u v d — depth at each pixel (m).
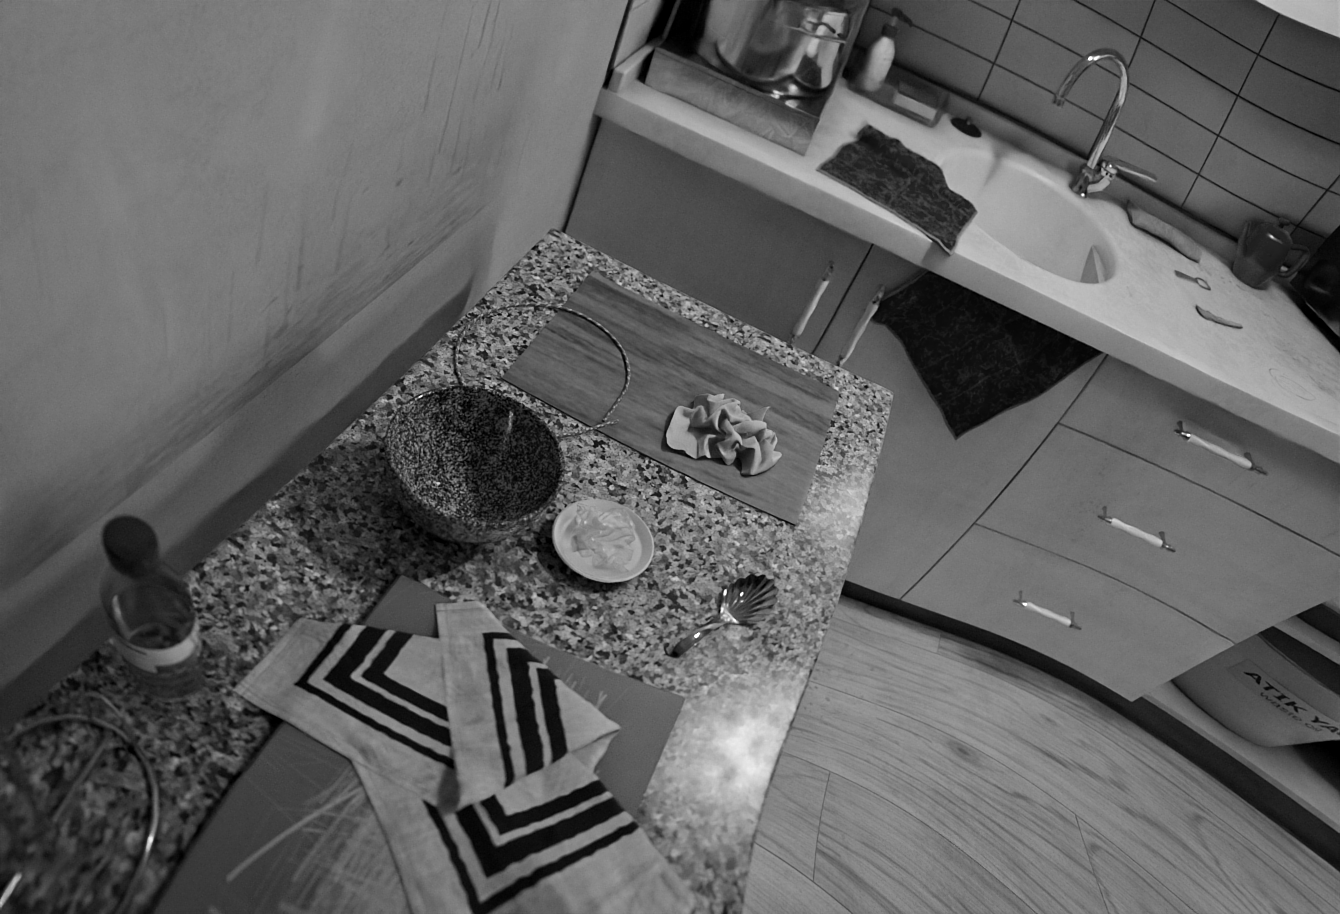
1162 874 1.115
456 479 0.724
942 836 1.070
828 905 0.966
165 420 0.624
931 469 1.338
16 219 0.414
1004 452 1.258
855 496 0.801
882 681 1.336
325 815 0.407
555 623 0.617
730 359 0.967
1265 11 1.264
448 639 0.563
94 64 0.433
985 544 1.321
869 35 1.742
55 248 0.451
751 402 0.907
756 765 0.501
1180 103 1.419
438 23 0.788
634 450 0.816
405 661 0.539
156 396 0.601
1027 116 1.618
